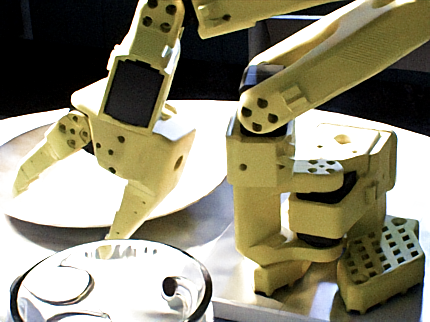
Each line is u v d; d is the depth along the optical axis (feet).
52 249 2.358
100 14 9.377
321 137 2.143
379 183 2.092
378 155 2.096
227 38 8.990
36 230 2.434
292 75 1.831
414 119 8.584
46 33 9.684
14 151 2.688
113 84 1.863
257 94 1.854
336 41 1.819
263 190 1.988
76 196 2.536
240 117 1.877
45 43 9.742
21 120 2.980
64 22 9.559
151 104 1.870
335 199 1.995
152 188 1.980
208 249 2.331
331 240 2.030
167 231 2.407
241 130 1.939
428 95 8.512
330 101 8.869
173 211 2.361
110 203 2.499
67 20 9.537
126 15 9.279
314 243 2.049
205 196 2.417
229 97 9.128
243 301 2.066
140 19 1.833
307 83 1.830
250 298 2.074
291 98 1.846
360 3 1.918
